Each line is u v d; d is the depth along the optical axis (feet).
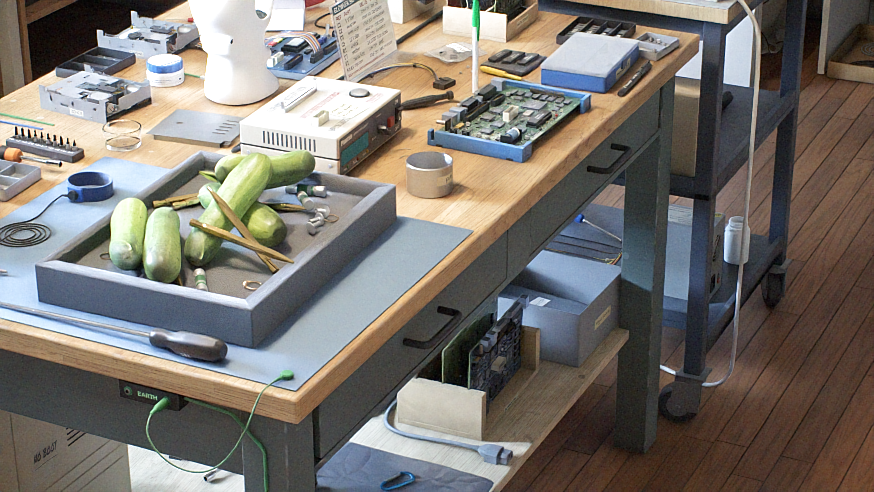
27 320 7.277
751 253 12.437
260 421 6.966
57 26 18.078
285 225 7.568
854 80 16.685
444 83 9.502
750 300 12.914
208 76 9.319
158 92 9.483
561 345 10.437
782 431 11.372
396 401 10.091
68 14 18.398
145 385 7.039
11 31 14.877
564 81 9.498
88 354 7.103
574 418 11.516
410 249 7.833
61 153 8.678
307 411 6.834
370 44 9.753
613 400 11.708
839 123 15.805
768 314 12.731
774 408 11.615
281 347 7.078
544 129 8.896
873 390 11.809
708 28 10.378
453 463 9.576
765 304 12.861
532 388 10.255
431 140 8.841
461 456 9.635
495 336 9.782
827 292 13.018
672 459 11.092
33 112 9.244
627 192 10.508
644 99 9.601
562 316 10.360
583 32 10.223
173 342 6.987
